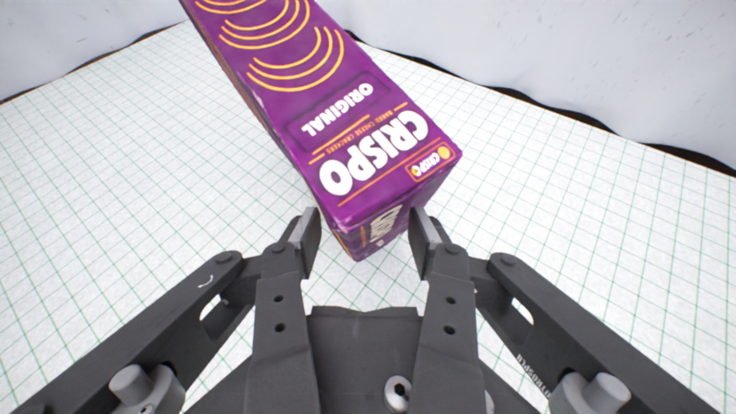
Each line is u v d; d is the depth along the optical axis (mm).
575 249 274
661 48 289
